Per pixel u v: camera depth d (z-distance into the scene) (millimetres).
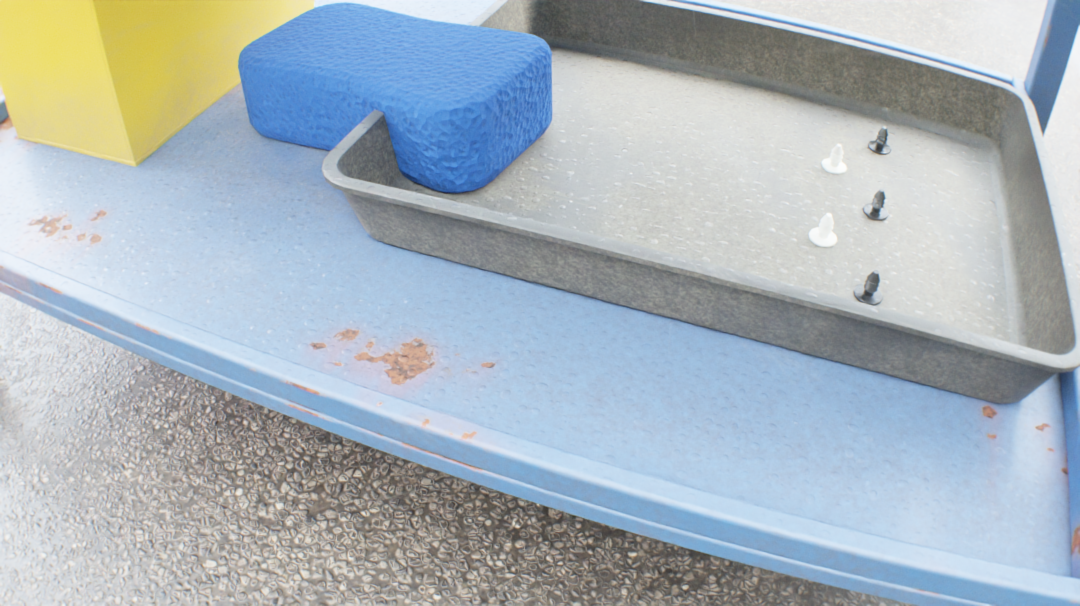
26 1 451
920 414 366
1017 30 1151
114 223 469
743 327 392
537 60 485
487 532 500
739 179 499
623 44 617
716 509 310
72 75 481
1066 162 848
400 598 464
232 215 474
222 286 427
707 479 342
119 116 489
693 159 514
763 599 464
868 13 1133
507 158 489
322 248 452
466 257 430
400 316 413
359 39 512
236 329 403
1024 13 1219
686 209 475
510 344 400
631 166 507
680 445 355
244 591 460
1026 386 346
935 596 295
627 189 488
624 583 474
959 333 336
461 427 339
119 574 459
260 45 515
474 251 423
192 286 427
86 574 456
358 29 525
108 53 459
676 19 593
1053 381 380
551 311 417
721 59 596
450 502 517
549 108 517
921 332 339
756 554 315
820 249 450
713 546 321
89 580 453
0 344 605
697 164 510
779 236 458
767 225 465
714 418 366
